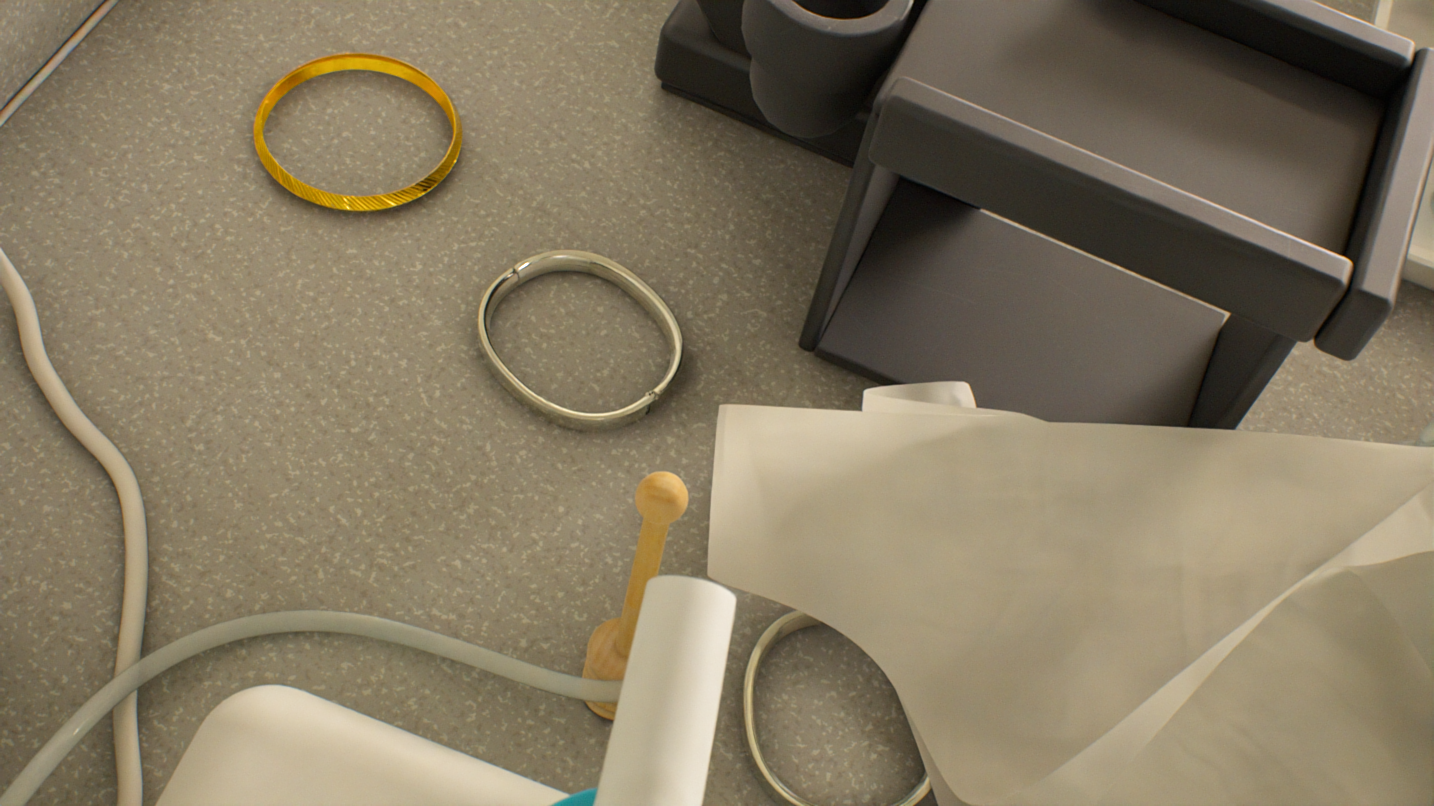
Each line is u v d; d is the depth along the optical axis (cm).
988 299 59.4
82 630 49.6
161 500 52.1
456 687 50.2
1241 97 50.3
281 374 55.0
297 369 55.2
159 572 50.8
